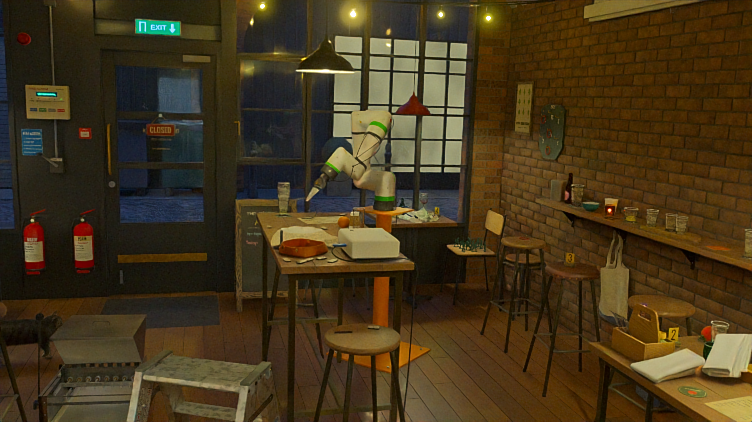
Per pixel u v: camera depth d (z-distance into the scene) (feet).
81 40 17.612
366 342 8.901
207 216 19.260
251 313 17.832
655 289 14.084
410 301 18.904
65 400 11.959
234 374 7.779
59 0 17.327
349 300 19.300
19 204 17.893
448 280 21.462
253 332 16.398
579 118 16.815
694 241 12.076
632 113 14.753
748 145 11.639
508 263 18.099
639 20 14.489
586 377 14.359
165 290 19.310
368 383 13.669
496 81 20.678
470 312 18.571
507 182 20.793
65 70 17.634
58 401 11.720
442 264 21.316
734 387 7.935
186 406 8.551
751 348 8.239
